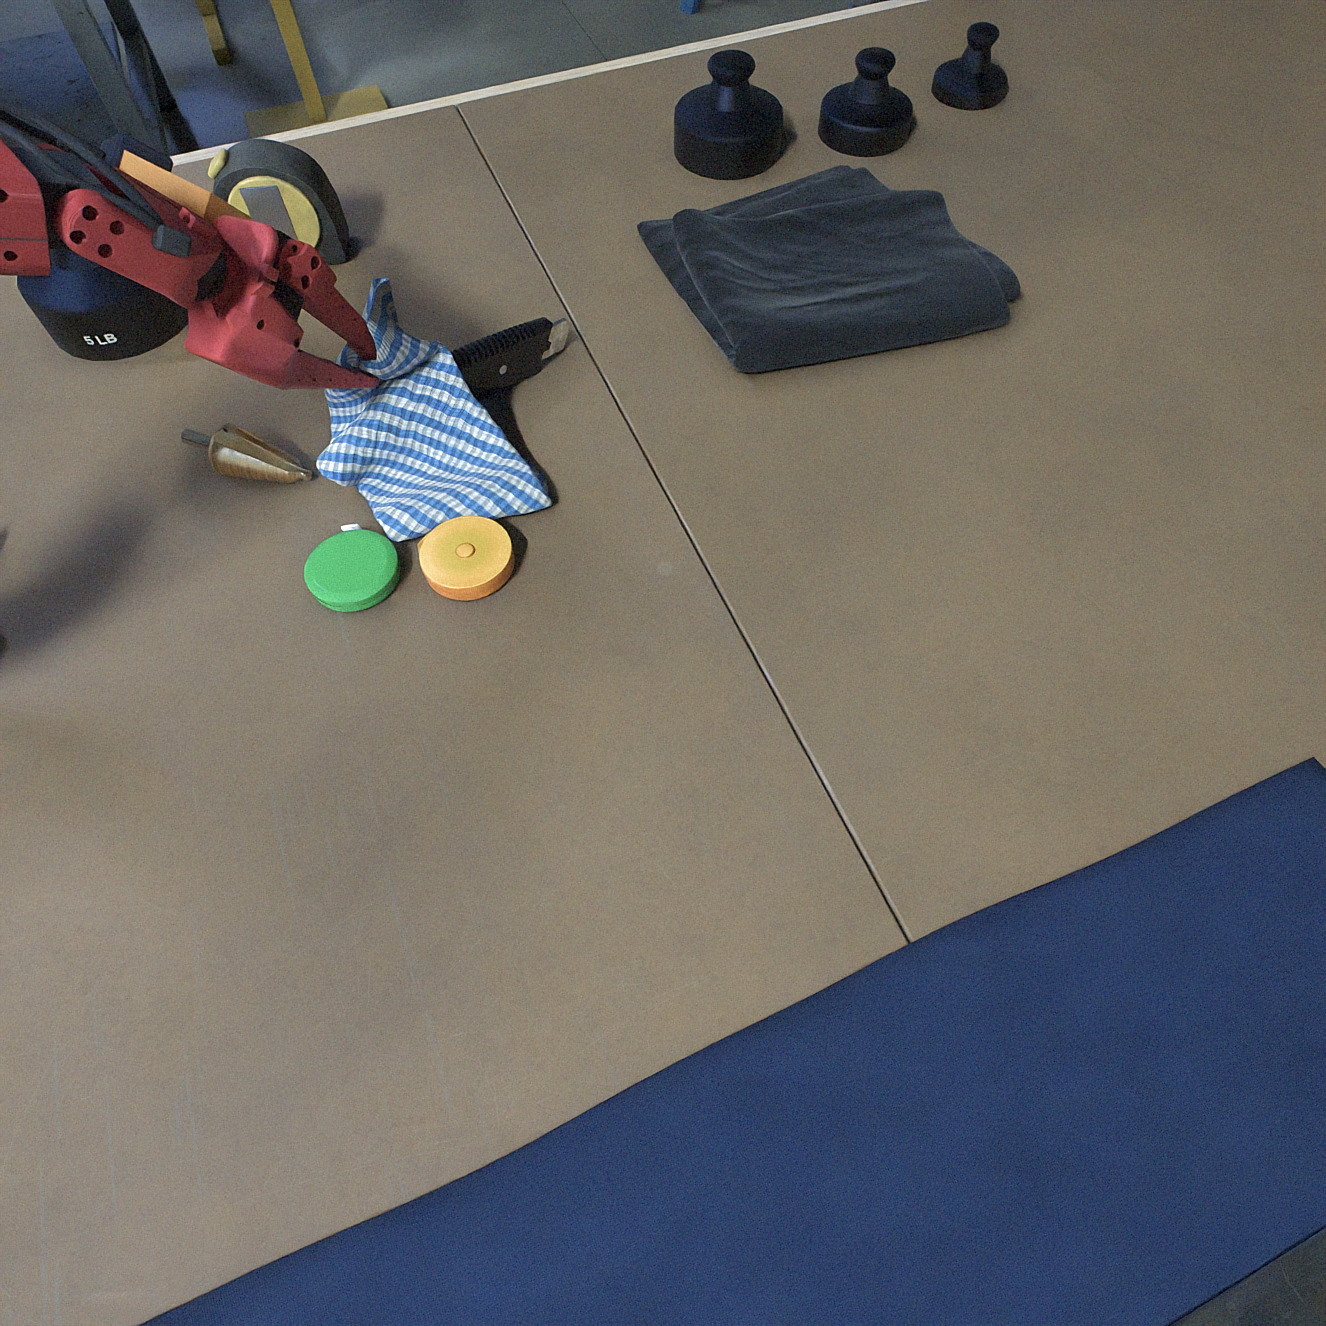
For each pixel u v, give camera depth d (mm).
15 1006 368
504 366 537
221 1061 356
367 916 386
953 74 712
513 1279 316
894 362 563
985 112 714
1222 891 384
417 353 484
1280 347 565
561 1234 323
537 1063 354
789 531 493
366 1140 341
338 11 2498
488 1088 350
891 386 552
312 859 399
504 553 471
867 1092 346
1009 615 462
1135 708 433
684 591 473
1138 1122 339
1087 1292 312
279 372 421
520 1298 313
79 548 494
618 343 576
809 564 481
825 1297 313
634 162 684
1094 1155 334
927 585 473
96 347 565
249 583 480
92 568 487
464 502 484
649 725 432
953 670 445
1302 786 409
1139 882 387
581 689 443
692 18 2447
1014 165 674
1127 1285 313
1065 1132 338
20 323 595
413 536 485
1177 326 577
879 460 520
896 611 464
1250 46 762
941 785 413
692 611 466
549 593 474
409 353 480
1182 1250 318
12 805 415
